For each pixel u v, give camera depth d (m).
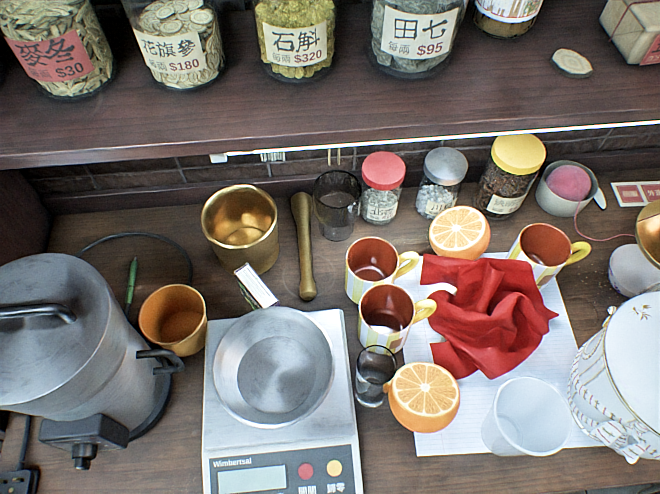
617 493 1.460
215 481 0.659
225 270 0.869
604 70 0.570
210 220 0.817
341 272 0.867
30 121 0.532
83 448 0.613
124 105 0.544
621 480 0.697
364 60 0.580
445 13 0.490
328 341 0.679
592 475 0.700
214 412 0.680
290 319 0.717
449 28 0.509
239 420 0.627
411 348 0.795
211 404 0.685
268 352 0.720
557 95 0.550
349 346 0.798
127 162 0.851
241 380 0.699
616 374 0.554
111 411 0.620
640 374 0.537
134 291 0.849
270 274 0.865
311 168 0.911
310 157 0.885
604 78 0.563
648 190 0.953
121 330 0.568
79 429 0.590
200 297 0.750
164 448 0.720
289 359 0.714
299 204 0.896
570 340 0.801
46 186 0.884
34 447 0.721
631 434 0.555
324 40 0.518
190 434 0.730
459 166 0.825
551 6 0.632
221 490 0.656
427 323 0.817
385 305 0.810
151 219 0.925
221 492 0.656
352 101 0.546
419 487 0.693
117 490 0.692
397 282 0.855
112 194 0.894
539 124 0.544
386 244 0.794
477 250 0.810
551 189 0.899
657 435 0.539
